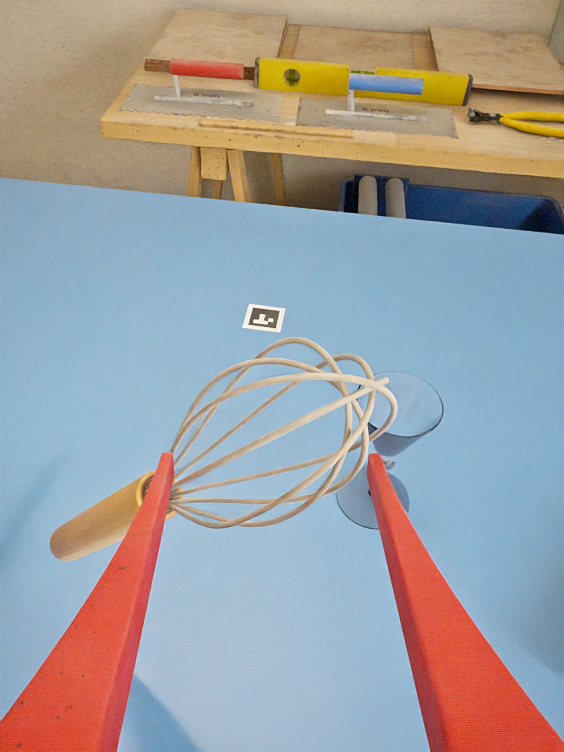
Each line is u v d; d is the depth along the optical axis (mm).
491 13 1406
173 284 771
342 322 734
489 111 1144
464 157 1027
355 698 444
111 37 1531
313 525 541
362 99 1159
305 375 170
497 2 1390
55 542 376
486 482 581
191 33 1307
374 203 1434
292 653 464
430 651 138
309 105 1128
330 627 479
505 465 595
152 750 416
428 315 749
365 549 527
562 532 546
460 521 550
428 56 1337
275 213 897
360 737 427
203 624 477
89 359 673
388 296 772
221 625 477
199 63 1066
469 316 751
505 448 610
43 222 856
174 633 471
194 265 801
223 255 819
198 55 1218
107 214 877
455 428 625
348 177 1725
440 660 136
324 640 472
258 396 645
